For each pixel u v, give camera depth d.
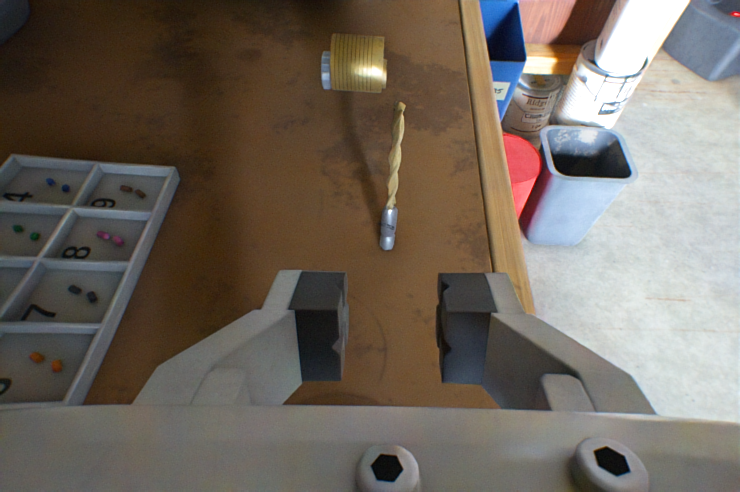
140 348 0.187
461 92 0.302
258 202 0.237
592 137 1.277
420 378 0.185
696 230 1.451
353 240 0.225
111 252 0.211
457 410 0.054
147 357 0.185
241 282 0.208
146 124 0.268
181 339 0.190
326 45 0.327
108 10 0.334
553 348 0.075
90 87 0.284
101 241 0.214
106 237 0.213
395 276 0.214
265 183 0.245
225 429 0.051
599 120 1.303
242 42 0.323
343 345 0.096
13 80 0.281
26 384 0.175
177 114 0.274
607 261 1.363
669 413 1.106
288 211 0.234
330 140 0.268
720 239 1.433
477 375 0.092
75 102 0.275
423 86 0.304
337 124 0.277
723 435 0.051
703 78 1.927
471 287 0.093
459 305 0.087
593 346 1.197
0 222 0.218
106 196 0.230
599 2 1.330
